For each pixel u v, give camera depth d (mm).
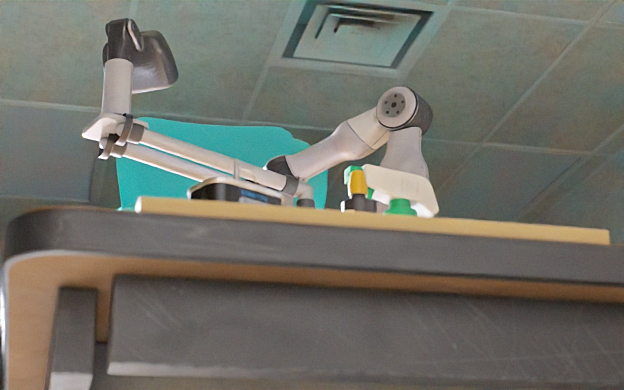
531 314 736
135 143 1327
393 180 1167
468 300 729
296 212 698
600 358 736
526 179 6299
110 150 1343
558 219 6634
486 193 6480
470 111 5504
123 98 1345
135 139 1320
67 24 4690
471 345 718
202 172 1392
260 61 5007
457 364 711
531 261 713
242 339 684
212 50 4910
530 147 5896
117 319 670
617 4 4599
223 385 834
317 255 680
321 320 700
